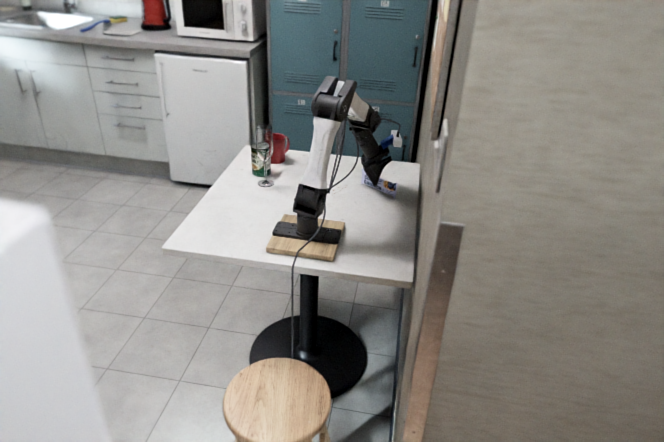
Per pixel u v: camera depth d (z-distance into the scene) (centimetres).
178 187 336.4
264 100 322.6
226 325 227.1
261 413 135.3
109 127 328.3
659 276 83.2
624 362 92.8
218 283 252.2
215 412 188.2
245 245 150.1
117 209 309.7
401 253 149.3
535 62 70.5
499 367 98.7
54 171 349.8
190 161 325.4
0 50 315.1
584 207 79.6
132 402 190.9
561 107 72.8
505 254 86.2
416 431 111.8
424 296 98.2
